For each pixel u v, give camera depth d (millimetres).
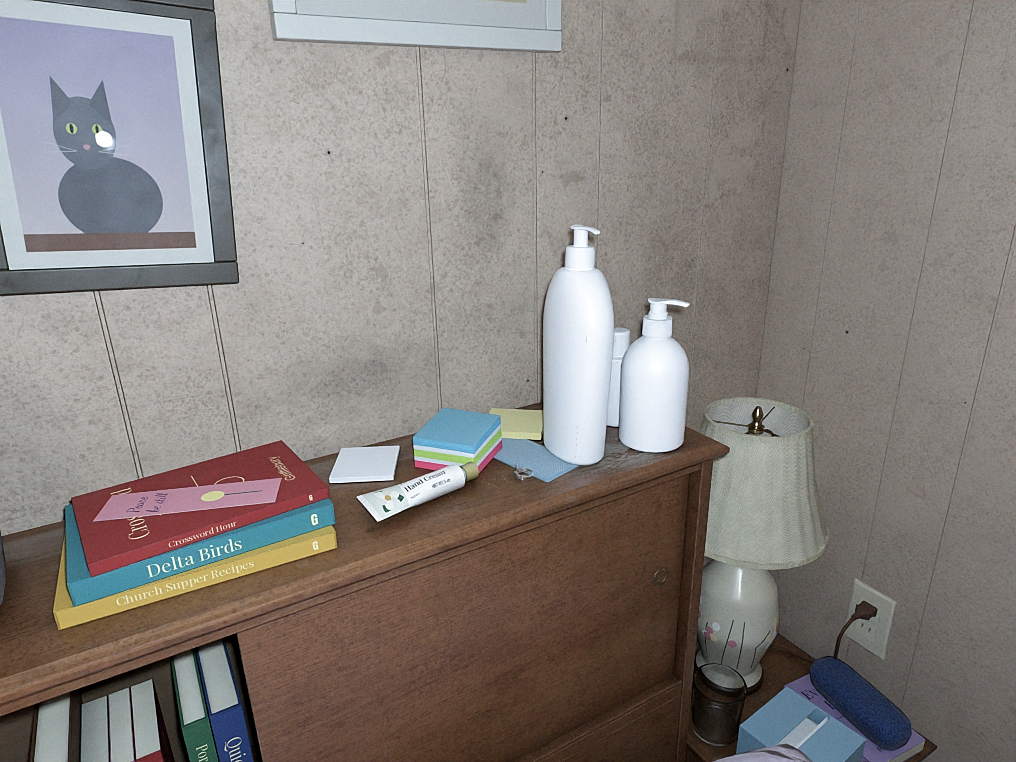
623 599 841
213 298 697
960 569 951
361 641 653
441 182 786
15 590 571
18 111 558
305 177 707
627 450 796
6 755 705
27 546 633
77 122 581
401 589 659
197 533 561
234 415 743
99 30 571
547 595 768
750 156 1029
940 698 1015
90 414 668
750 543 953
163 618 533
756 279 1118
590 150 878
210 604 548
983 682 954
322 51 680
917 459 974
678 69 912
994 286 844
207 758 657
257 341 731
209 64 617
